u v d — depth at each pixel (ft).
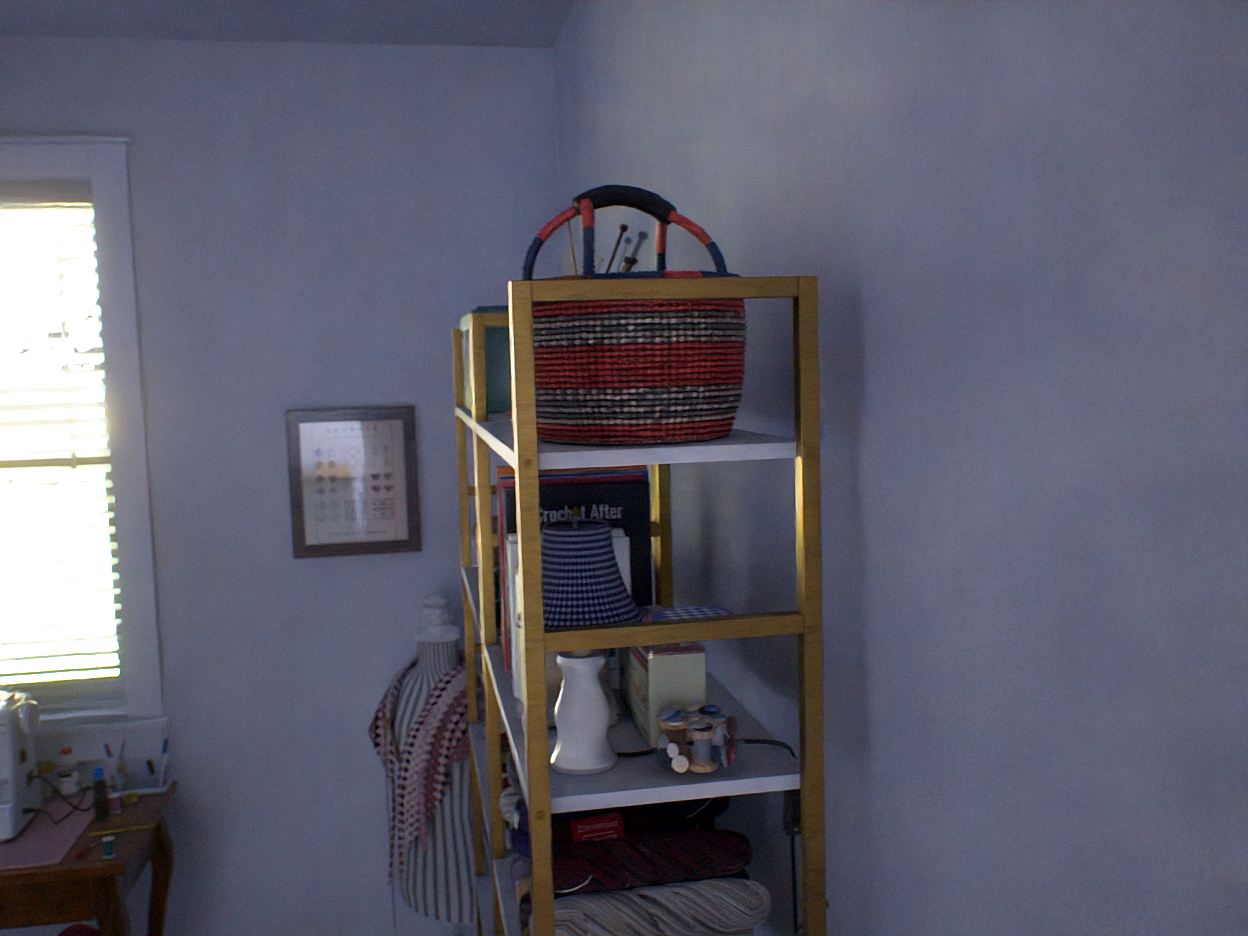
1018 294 2.783
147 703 10.341
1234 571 2.093
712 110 5.380
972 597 3.083
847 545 3.954
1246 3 1.999
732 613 3.925
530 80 10.559
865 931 3.953
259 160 10.182
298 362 10.391
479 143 10.522
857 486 3.842
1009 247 2.814
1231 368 2.076
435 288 10.560
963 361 3.072
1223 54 2.060
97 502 10.380
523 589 3.563
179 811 10.535
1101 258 2.446
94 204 9.904
